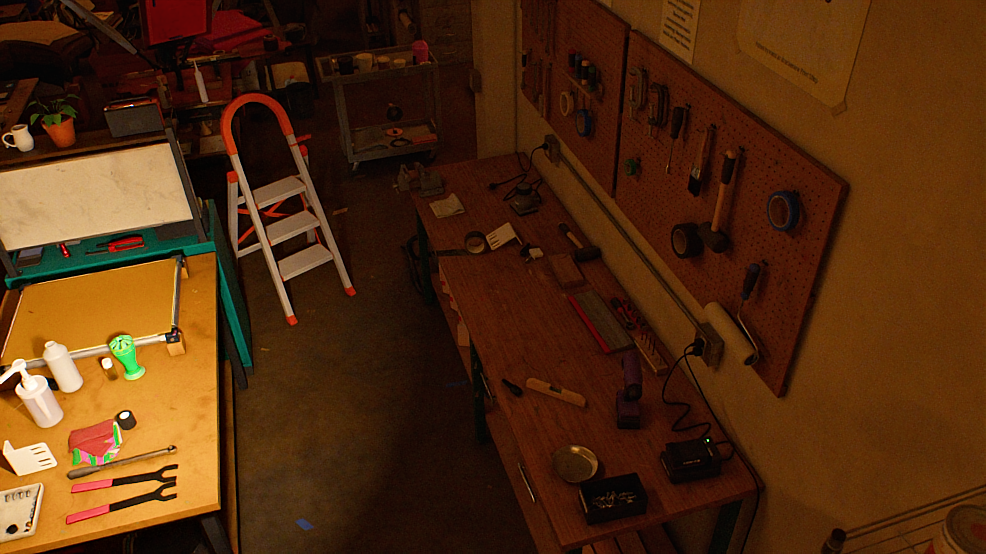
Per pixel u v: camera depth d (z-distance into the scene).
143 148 3.193
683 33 2.269
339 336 4.310
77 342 2.875
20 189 3.136
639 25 2.540
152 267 3.261
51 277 3.383
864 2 1.541
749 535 2.501
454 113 6.681
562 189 3.660
